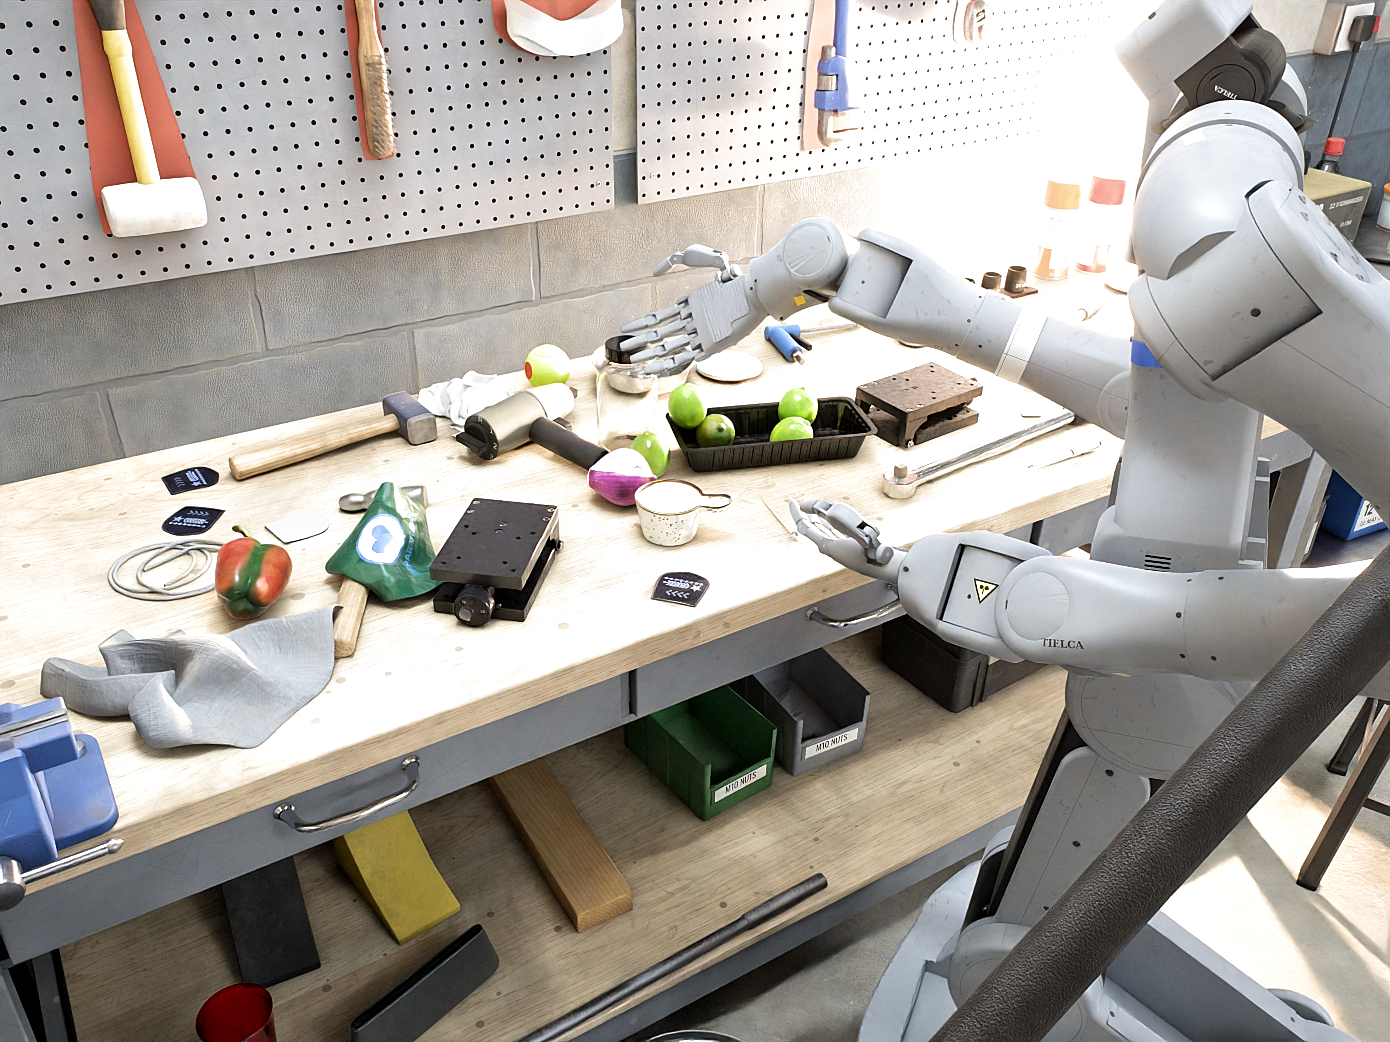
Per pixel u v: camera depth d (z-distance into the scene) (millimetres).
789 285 1310
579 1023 1585
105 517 1427
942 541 1030
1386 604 293
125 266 1432
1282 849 2211
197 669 1109
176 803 1029
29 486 1487
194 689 1112
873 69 1885
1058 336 1236
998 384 1792
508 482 1514
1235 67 824
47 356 1454
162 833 1032
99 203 1387
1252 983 1371
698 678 1397
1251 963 1995
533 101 1610
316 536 1398
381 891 1733
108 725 1113
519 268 1737
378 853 1755
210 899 1763
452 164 1589
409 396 1633
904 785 1985
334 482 1507
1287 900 2110
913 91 1948
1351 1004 1933
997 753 2056
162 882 1123
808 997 1920
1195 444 960
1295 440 1897
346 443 1569
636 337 1431
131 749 1086
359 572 1271
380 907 1718
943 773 2011
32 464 1501
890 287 1270
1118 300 2100
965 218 2173
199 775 1058
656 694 1371
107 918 1109
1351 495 2709
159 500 1463
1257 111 804
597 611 1278
